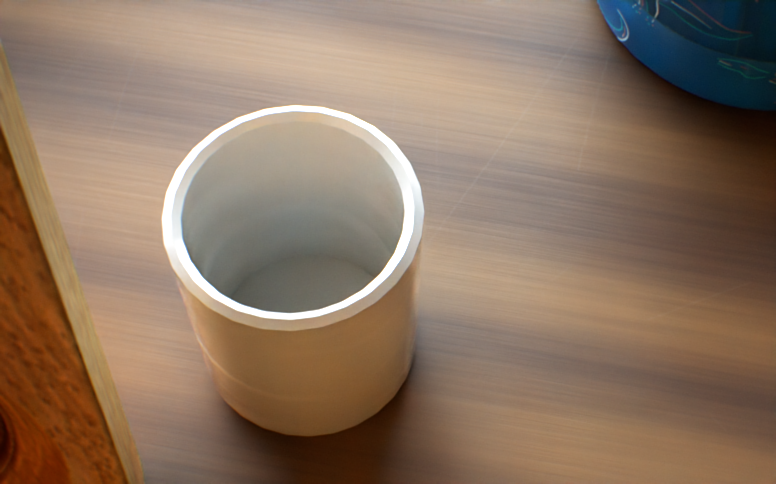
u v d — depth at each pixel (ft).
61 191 1.190
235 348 1.014
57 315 0.809
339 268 1.147
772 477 1.102
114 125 1.214
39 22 1.254
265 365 1.020
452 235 1.178
